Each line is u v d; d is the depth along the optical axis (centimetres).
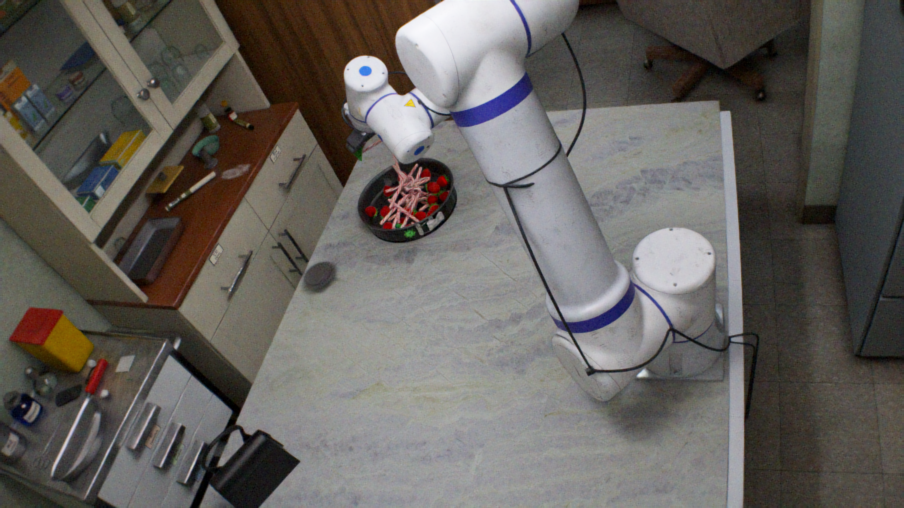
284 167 221.3
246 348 203.5
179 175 218.2
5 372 161.2
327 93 233.0
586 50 346.5
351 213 199.8
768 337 205.8
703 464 118.5
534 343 148.8
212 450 177.6
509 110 90.5
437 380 150.0
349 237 192.7
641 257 118.5
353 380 157.2
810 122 196.1
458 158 201.8
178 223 190.8
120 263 186.9
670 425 125.8
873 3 150.9
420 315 164.6
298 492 140.8
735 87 291.5
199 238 189.3
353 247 189.2
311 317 175.6
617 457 124.9
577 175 181.0
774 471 177.1
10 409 152.7
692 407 126.8
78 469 140.2
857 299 186.3
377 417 148.1
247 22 214.8
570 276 104.3
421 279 172.7
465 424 140.2
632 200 168.6
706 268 112.5
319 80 228.9
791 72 287.1
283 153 220.7
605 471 123.8
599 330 108.1
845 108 188.3
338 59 219.2
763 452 181.9
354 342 165.2
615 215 167.0
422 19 86.1
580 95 321.2
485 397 143.3
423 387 149.9
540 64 350.1
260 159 208.0
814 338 199.9
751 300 216.9
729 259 147.6
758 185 249.1
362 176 210.7
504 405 140.5
